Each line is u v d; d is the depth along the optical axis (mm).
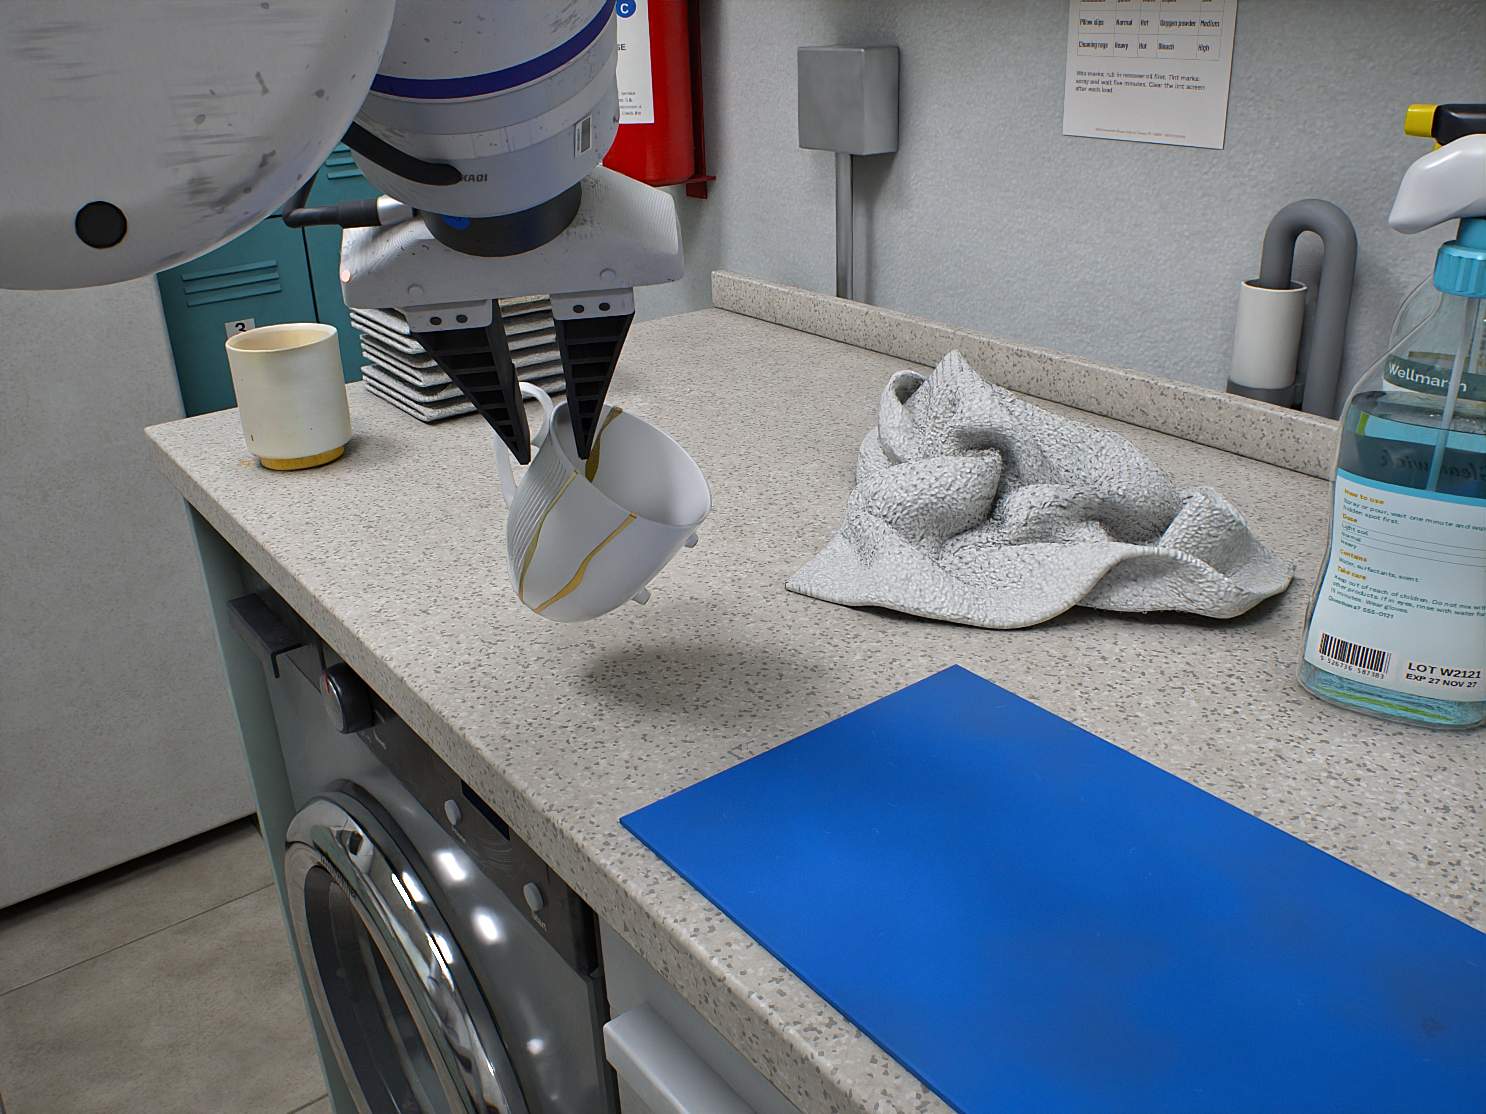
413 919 862
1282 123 918
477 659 656
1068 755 552
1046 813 514
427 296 473
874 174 1277
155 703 1840
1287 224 889
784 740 576
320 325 951
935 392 787
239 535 855
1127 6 992
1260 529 780
